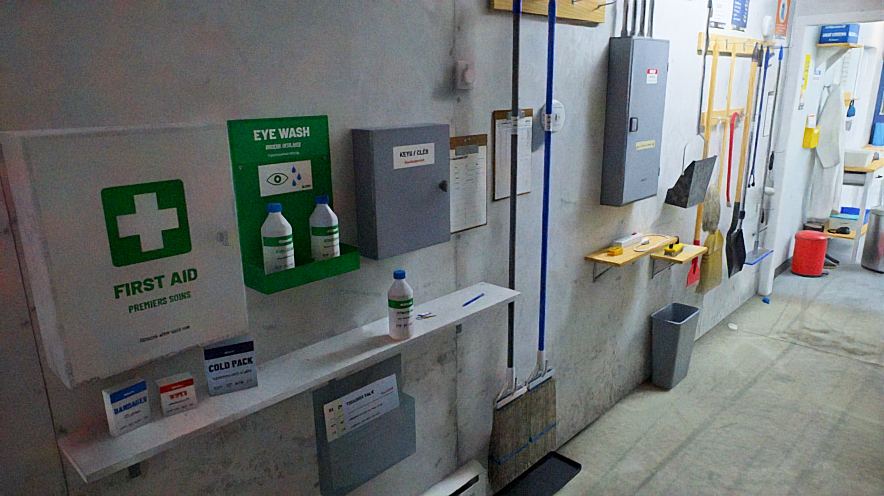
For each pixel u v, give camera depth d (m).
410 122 1.781
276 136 1.457
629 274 3.076
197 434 1.257
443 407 2.142
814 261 5.215
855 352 3.804
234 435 1.531
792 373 3.540
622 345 3.169
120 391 1.216
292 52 1.458
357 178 1.655
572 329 2.736
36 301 1.138
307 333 1.642
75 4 1.115
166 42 1.243
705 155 3.260
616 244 2.807
